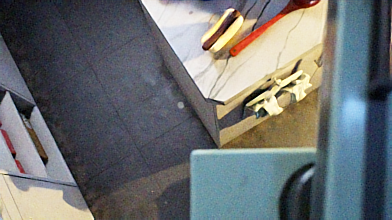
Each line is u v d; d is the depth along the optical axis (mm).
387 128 411
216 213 573
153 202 1911
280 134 1878
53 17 2238
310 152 570
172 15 1102
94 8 2205
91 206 1959
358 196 401
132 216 1913
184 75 1416
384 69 397
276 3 1057
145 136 1991
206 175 588
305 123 1870
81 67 2138
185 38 1080
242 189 574
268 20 1050
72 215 1590
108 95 2075
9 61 1990
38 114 1967
